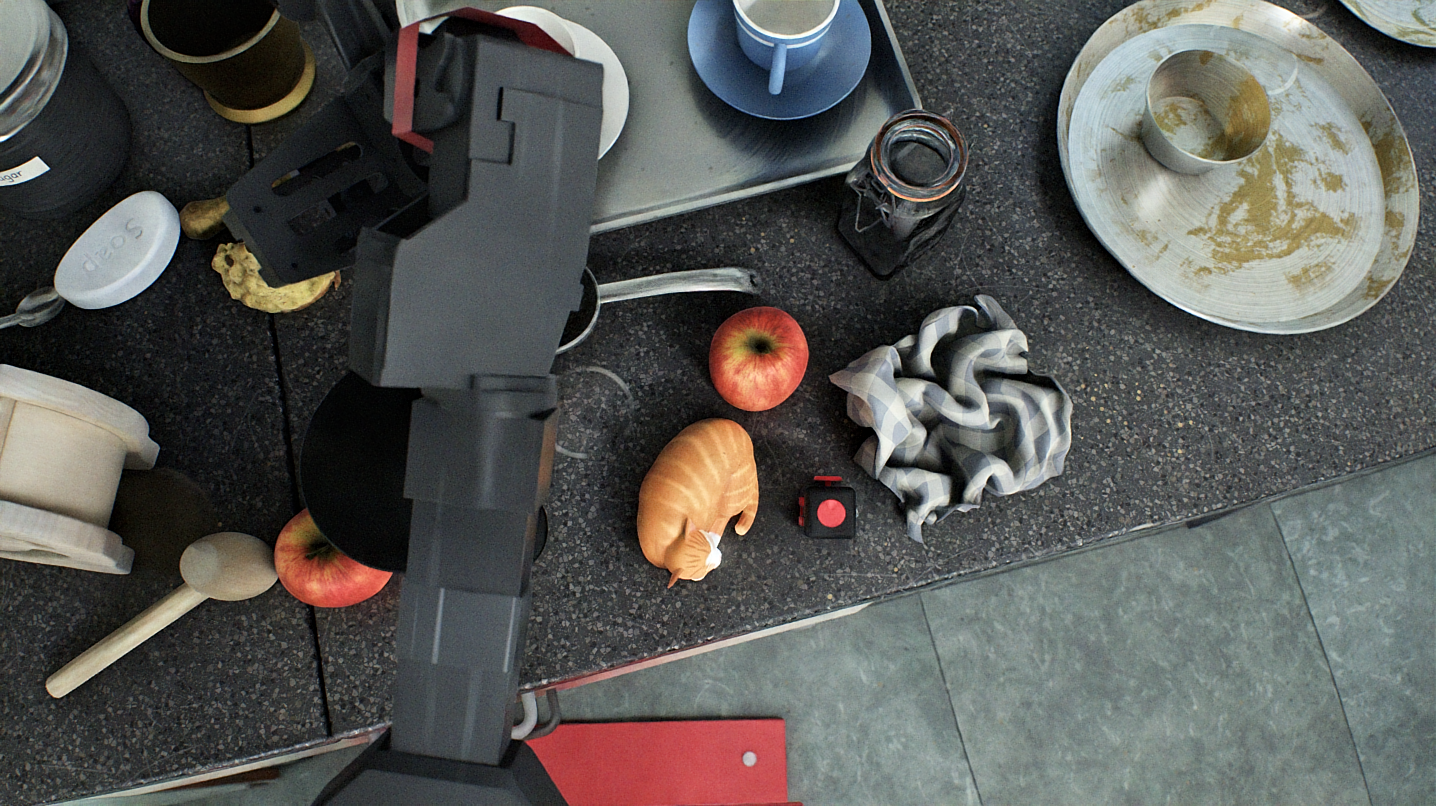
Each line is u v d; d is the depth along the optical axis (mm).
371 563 404
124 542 648
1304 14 816
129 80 746
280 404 682
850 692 1437
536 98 328
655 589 656
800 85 758
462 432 349
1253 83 740
